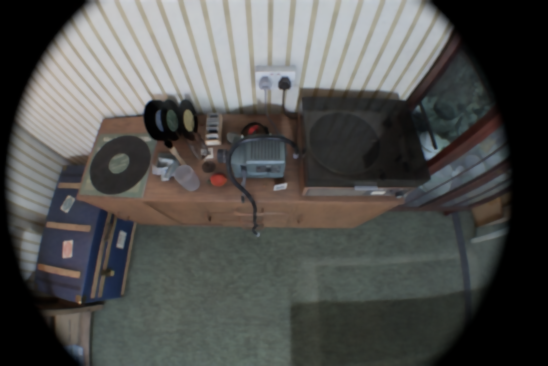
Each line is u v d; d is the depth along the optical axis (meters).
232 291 1.419
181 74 0.831
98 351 1.274
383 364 1.216
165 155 0.901
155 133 0.873
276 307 1.376
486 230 1.487
